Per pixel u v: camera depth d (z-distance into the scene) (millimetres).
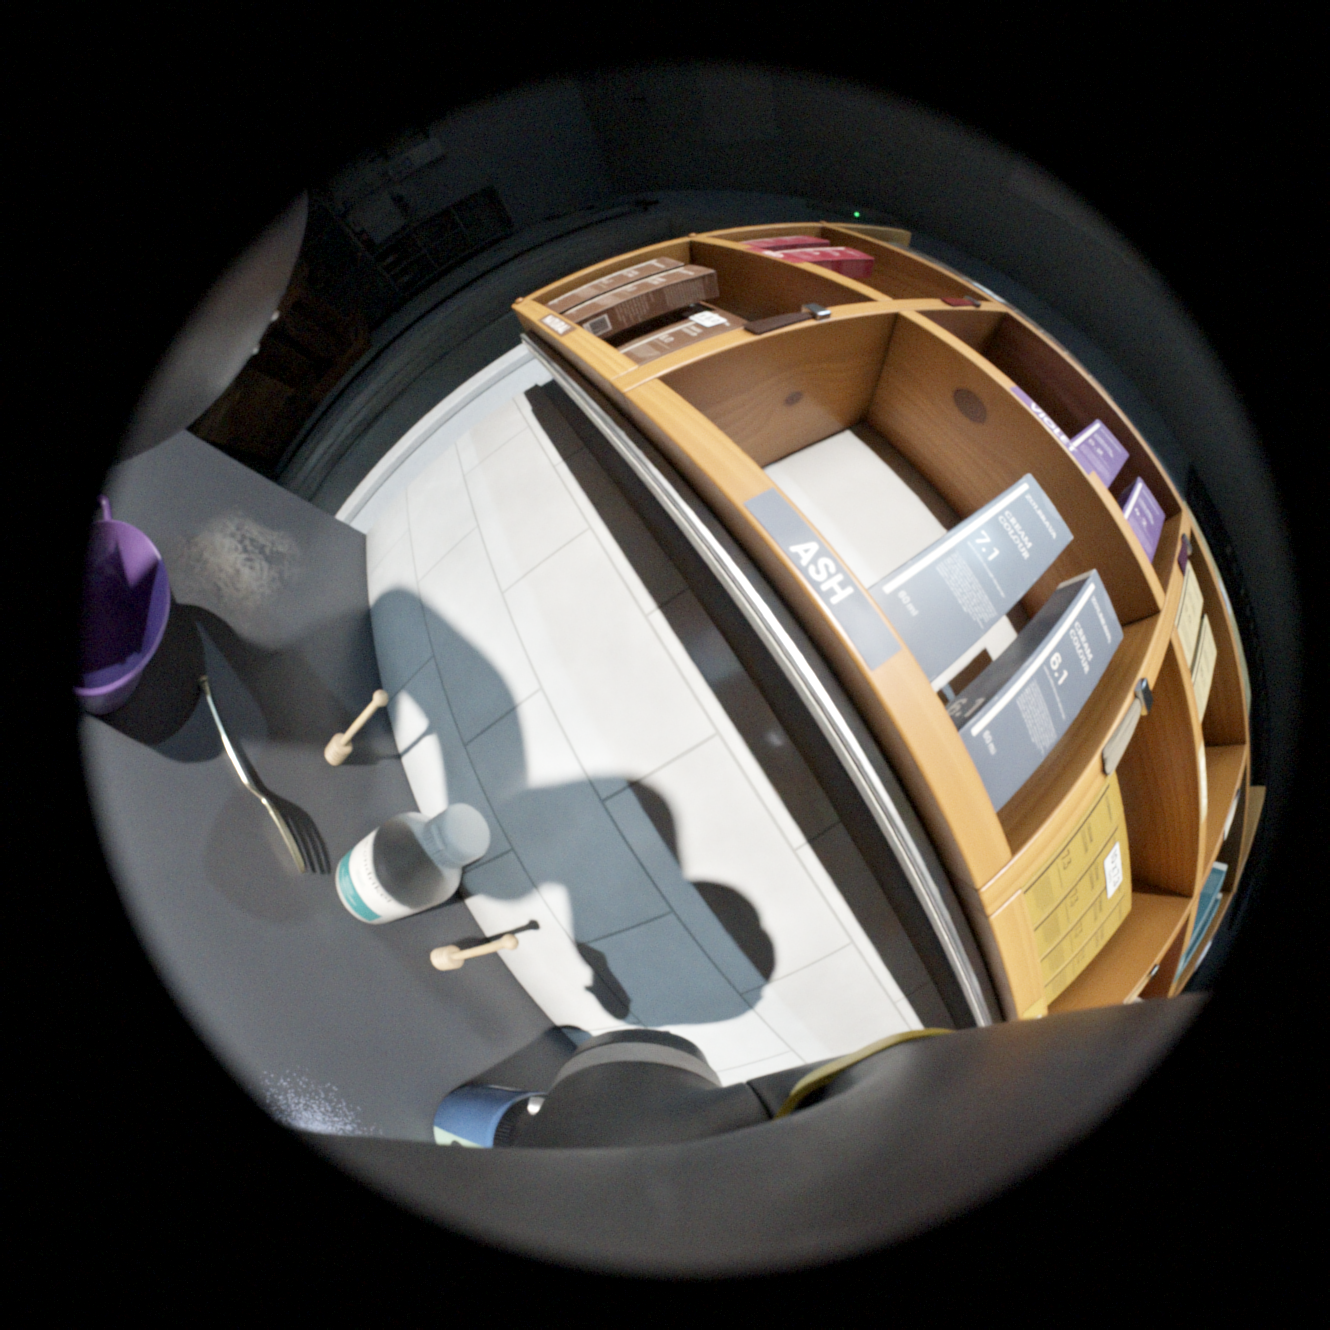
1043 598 181
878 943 187
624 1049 81
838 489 248
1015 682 103
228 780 81
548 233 580
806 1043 175
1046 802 89
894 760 115
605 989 210
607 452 297
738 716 233
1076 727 104
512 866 239
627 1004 205
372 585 323
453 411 362
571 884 230
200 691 73
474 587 286
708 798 227
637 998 205
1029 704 101
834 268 185
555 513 284
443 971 165
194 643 71
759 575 139
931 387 163
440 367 694
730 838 220
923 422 196
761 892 210
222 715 91
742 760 228
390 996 108
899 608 116
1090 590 99
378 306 875
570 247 535
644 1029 120
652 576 258
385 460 371
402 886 126
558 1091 51
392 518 338
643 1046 85
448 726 268
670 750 236
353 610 287
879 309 131
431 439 369
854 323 139
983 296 129
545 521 284
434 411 368
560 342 164
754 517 117
